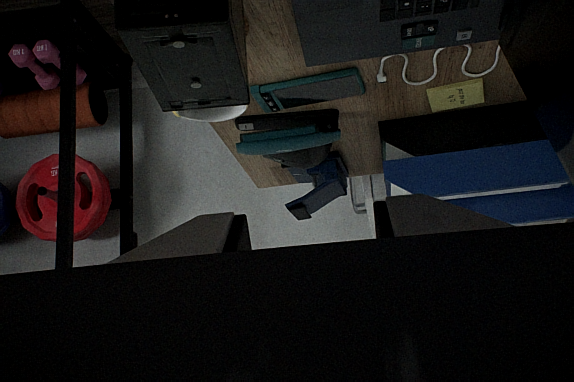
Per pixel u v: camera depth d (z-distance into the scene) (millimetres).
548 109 730
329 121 996
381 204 102
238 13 603
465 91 963
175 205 2162
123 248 2073
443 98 979
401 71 899
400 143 1040
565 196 1223
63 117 1794
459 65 897
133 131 2265
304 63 855
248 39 789
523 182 991
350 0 699
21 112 2159
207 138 2211
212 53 548
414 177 1022
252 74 873
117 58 2234
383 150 1149
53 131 2223
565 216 1206
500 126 1021
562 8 619
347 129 1080
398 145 1040
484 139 1020
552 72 687
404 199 101
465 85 943
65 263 1673
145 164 2222
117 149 2255
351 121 1050
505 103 1031
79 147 2281
